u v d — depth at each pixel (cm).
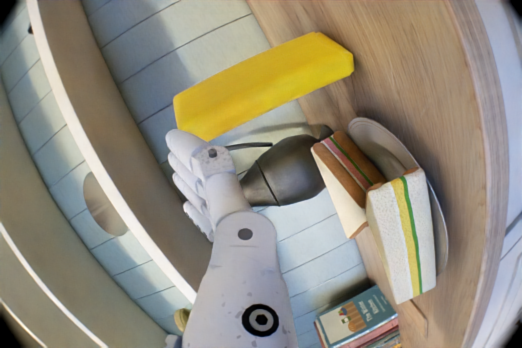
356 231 30.6
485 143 11.4
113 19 43.6
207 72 50.4
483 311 17.9
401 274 19.9
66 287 43.5
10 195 37.8
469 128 12.3
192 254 48.4
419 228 18.0
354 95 27.1
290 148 41.2
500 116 10.8
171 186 55.8
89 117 33.6
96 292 52.5
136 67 47.9
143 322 62.8
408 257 19.1
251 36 49.3
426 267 19.6
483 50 9.5
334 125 39.6
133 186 39.3
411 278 20.1
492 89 10.3
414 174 16.5
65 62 30.3
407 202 17.2
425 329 32.6
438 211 17.1
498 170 11.9
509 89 14.6
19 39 39.0
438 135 16.0
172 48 47.9
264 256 6.6
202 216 15.3
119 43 45.7
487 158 11.7
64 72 29.5
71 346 53.7
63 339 52.5
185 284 40.0
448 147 15.4
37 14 23.7
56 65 27.5
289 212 61.7
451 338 23.5
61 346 49.7
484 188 12.8
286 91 21.8
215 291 5.8
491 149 11.4
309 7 24.4
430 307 29.2
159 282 63.6
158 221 42.0
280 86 21.5
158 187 48.8
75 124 30.4
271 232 7.1
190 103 23.2
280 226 62.6
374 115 25.0
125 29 44.9
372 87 22.3
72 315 40.3
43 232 44.6
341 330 55.9
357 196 26.6
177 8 45.3
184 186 14.6
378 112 23.8
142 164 46.3
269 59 23.5
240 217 7.5
